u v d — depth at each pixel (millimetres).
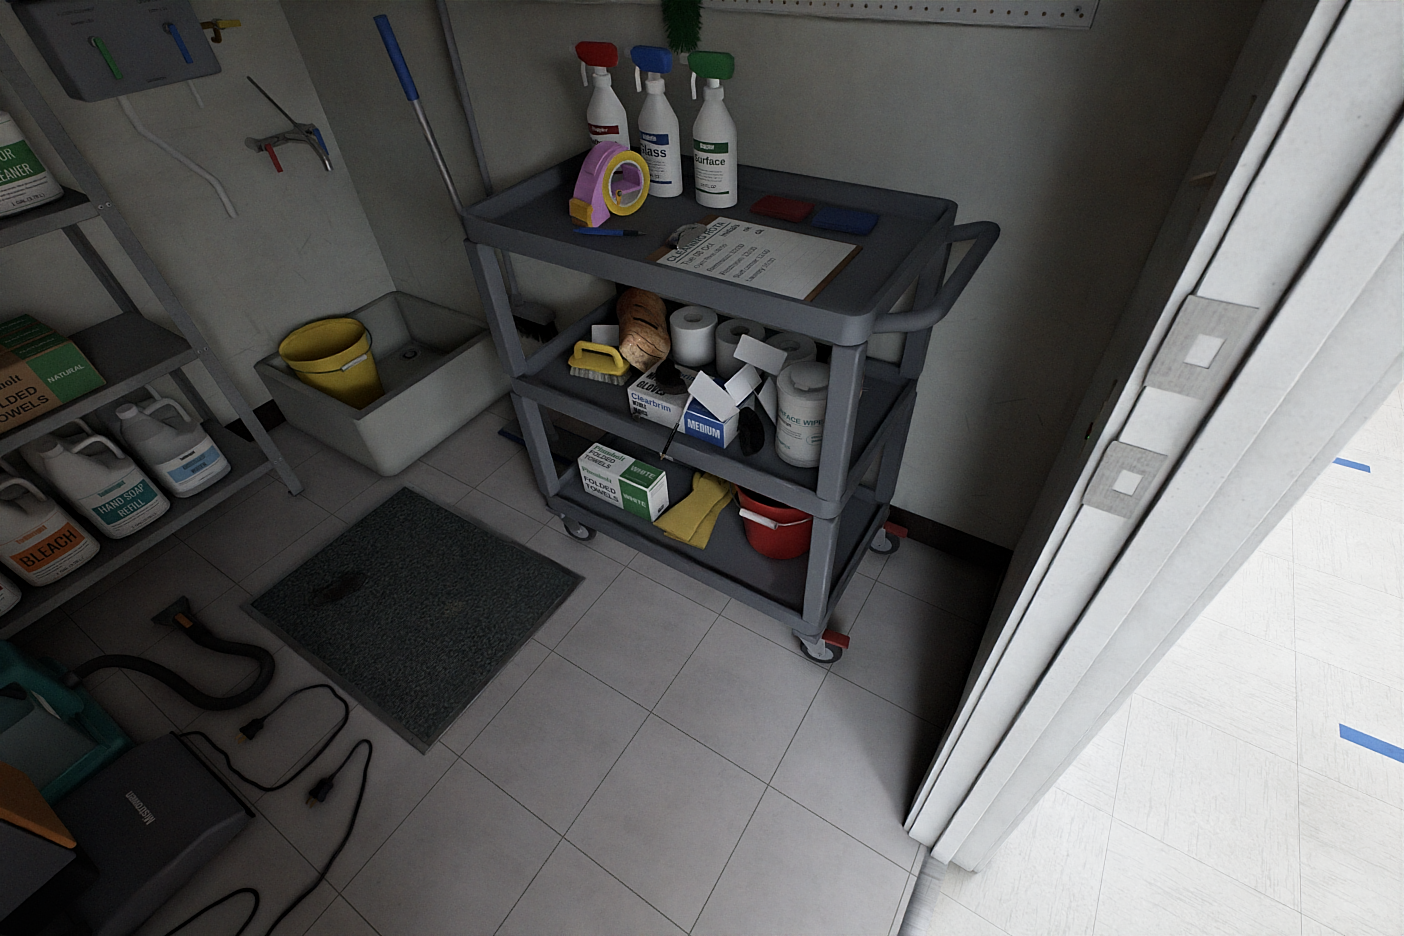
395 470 2096
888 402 1392
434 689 1540
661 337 1462
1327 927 1135
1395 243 384
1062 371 1300
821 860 1246
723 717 1462
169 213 1856
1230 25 886
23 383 1437
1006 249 1219
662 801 1337
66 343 1476
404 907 1221
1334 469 1935
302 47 1973
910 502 1739
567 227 1241
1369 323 421
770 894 1209
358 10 1754
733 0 1195
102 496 1650
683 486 1783
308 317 2293
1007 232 1200
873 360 1440
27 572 1581
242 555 1883
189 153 1848
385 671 1581
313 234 2211
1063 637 732
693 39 1239
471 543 1870
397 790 1378
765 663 1555
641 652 1592
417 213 2165
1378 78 356
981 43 1049
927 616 1630
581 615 1679
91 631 1712
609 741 1434
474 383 2254
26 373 1436
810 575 1292
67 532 1618
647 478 1634
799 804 1321
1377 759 1334
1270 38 629
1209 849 1230
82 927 1141
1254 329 457
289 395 2123
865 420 1352
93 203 1416
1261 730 1387
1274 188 406
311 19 1876
